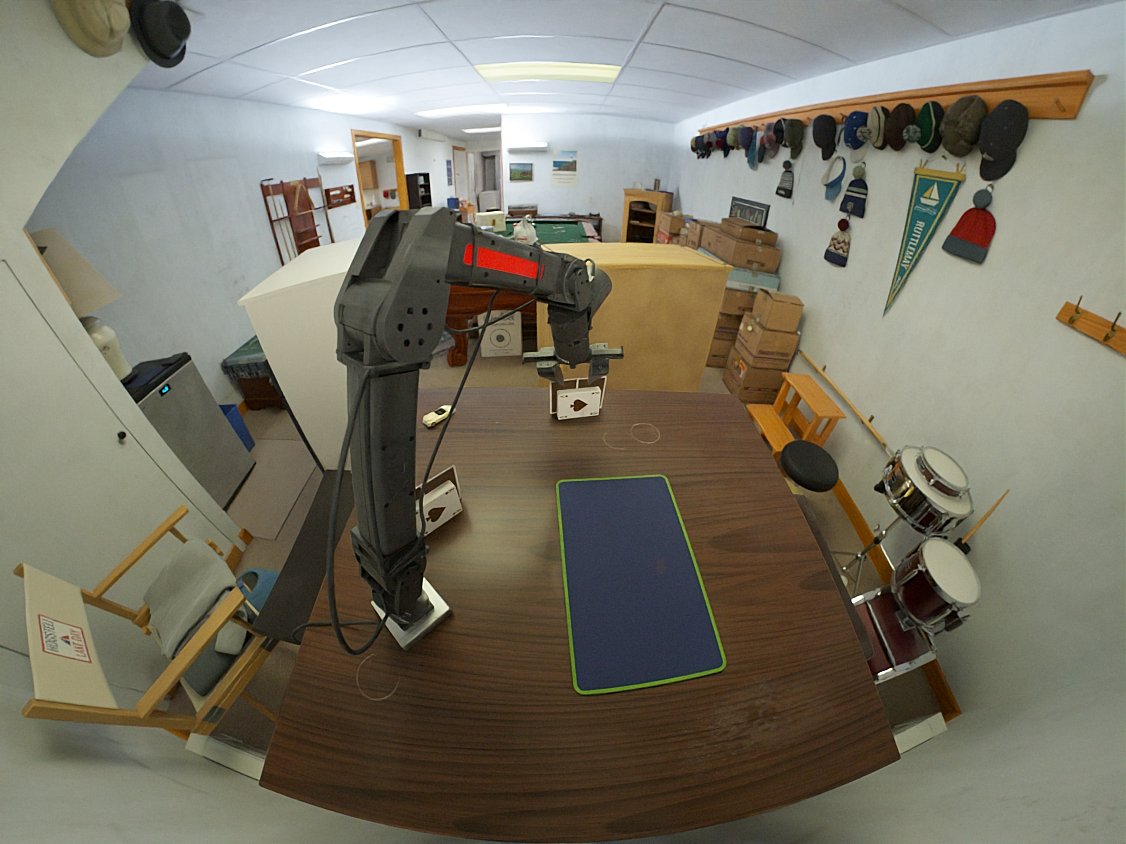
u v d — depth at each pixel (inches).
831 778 9.46
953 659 31.02
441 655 14.74
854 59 37.72
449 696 13.22
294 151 81.03
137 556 22.80
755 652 14.95
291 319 30.93
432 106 116.32
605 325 52.70
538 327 63.52
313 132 86.72
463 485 23.32
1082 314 17.09
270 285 30.05
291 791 8.37
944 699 29.95
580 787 10.46
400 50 53.55
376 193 291.90
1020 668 20.96
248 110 56.89
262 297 27.92
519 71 80.17
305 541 25.23
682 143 147.84
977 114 21.40
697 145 120.86
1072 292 17.97
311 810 18.11
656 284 50.73
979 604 29.29
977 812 7.79
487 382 94.56
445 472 19.82
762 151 79.19
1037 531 22.91
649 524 21.31
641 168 173.03
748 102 82.49
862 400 59.30
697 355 63.66
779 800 9.22
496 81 89.44
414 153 174.65
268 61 40.27
